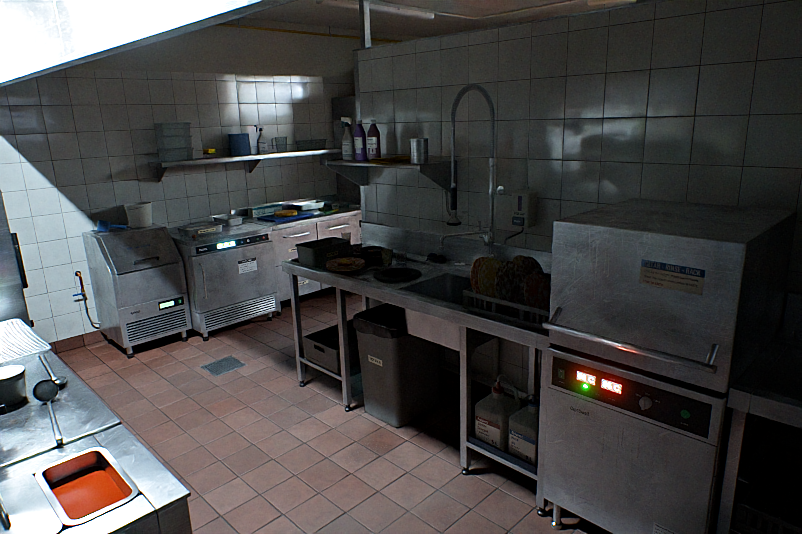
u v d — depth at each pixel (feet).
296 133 18.822
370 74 12.048
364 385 11.058
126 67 14.773
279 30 17.529
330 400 11.816
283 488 9.041
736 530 6.230
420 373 10.771
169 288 14.564
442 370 12.374
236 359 14.000
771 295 6.661
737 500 7.250
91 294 15.078
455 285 10.575
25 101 13.332
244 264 15.439
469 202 10.837
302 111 18.848
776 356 6.690
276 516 8.403
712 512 6.316
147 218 15.042
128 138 15.096
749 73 7.148
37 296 14.179
